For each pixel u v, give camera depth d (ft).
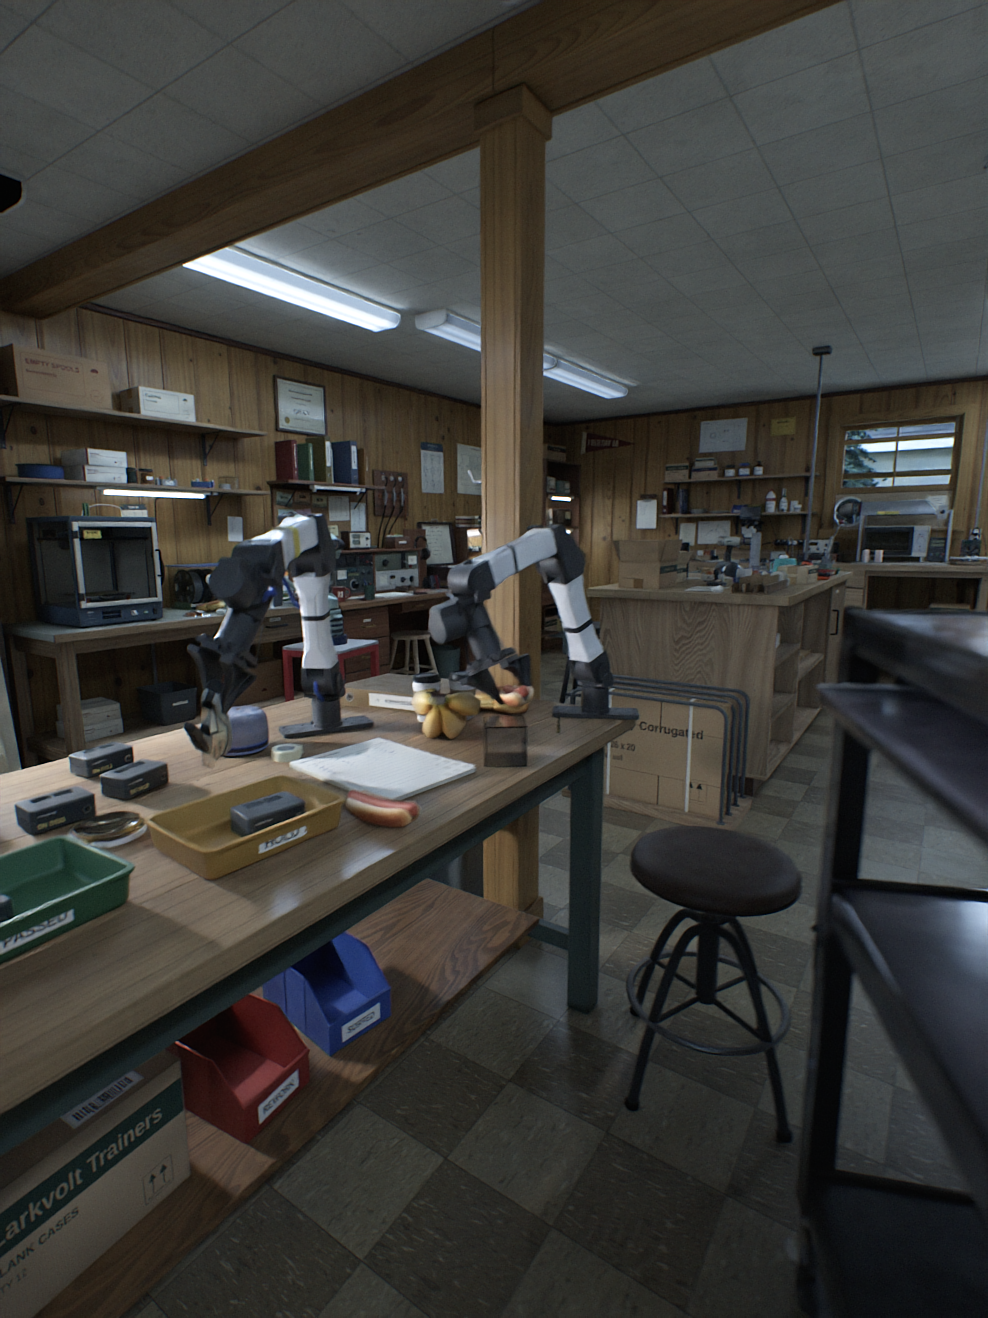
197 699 13.295
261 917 2.540
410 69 5.661
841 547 19.615
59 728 10.811
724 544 15.768
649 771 9.451
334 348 14.148
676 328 12.973
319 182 6.660
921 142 6.820
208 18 5.099
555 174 7.359
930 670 2.177
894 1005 2.370
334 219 8.361
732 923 4.880
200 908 2.605
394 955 5.243
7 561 10.676
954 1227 3.188
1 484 10.518
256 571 3.606
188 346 12.802
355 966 4.790
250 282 9.754
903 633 2.394
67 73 5.690
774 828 8.996
